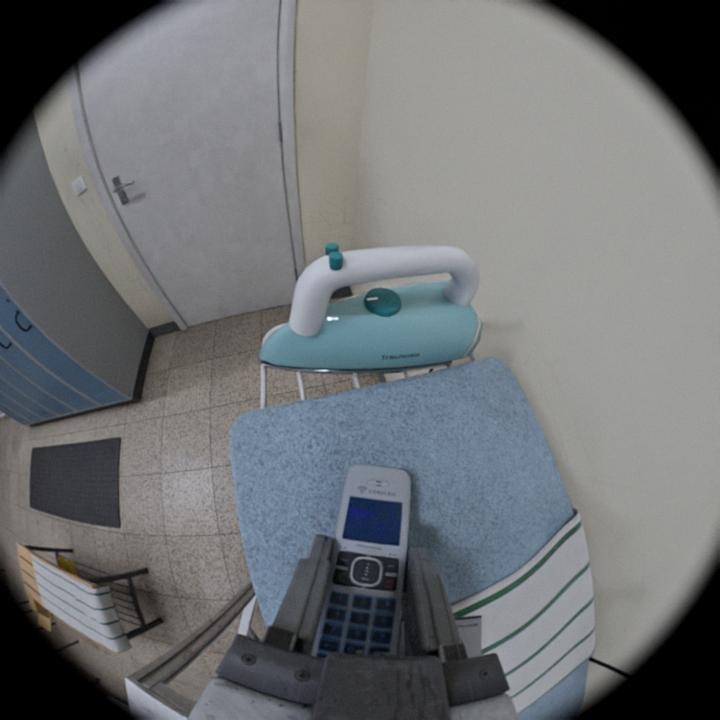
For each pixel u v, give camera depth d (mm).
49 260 354
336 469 203
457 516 183
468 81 190
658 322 110
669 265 78
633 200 90
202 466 927
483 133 245
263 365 271
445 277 509
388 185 637
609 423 190
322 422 226
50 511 475
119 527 651
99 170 358
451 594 142
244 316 1428
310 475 198
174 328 1307
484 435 228
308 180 838
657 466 108
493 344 406
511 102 158
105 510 669
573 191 163
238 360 1250
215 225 876
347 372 271
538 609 116
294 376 1226
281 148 700
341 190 921
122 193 516
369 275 183
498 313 376
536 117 143
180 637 417
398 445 219
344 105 566
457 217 403
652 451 119
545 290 266
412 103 355
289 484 191
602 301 182
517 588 136
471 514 184
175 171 580
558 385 274
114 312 869
